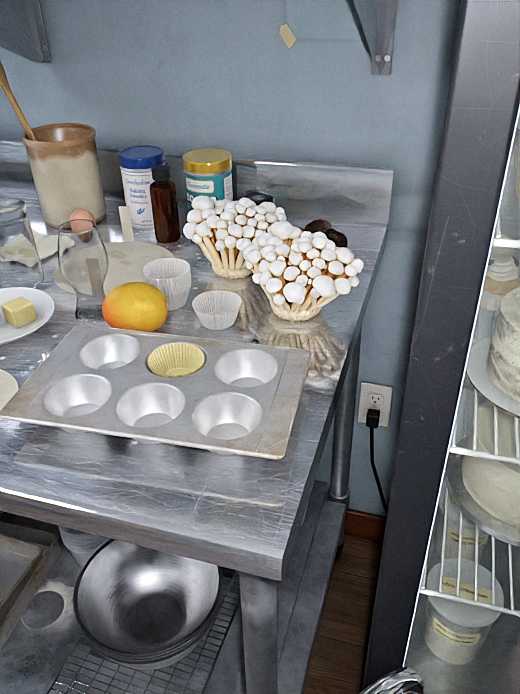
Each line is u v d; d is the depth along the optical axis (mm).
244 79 1087
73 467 626
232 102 1116
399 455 612
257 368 736
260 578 634
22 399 664
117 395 666
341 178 1088
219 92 1113
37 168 1069
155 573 1207
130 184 1077
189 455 637
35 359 786
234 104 1117
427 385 557
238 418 671
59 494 597
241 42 1055
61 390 692
